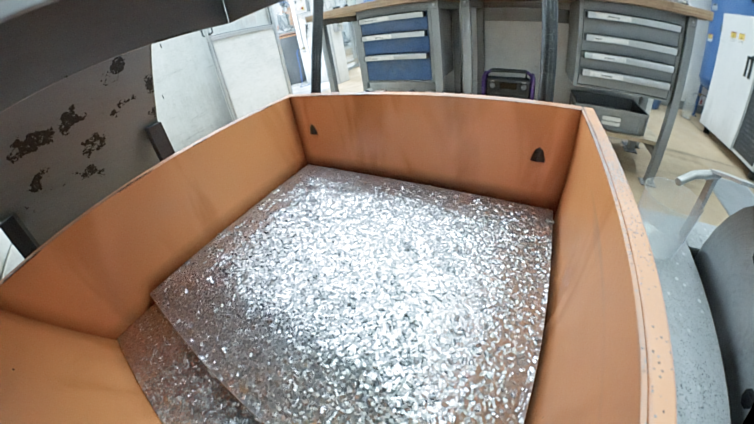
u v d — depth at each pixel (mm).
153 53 1701
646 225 249
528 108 376
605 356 119
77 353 258
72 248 296
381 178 614
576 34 947
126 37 187
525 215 425
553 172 407
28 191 337
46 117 299
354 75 4235
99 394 223
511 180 460
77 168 438
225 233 528
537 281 328
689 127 1451
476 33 1537
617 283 136
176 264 467
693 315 148
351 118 576
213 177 511
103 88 379
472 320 287
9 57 103
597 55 888
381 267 362
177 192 449
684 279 179
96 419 185
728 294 129
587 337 158
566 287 259
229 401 283
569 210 334
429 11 1214
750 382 70
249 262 405
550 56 352
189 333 338
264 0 234
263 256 413
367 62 1572
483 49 1508
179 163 443
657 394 68
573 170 349
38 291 247
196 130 2212
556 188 418
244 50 2272
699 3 1162
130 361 328
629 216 155
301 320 310
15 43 103
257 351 296
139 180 383
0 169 253
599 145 244
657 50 713
